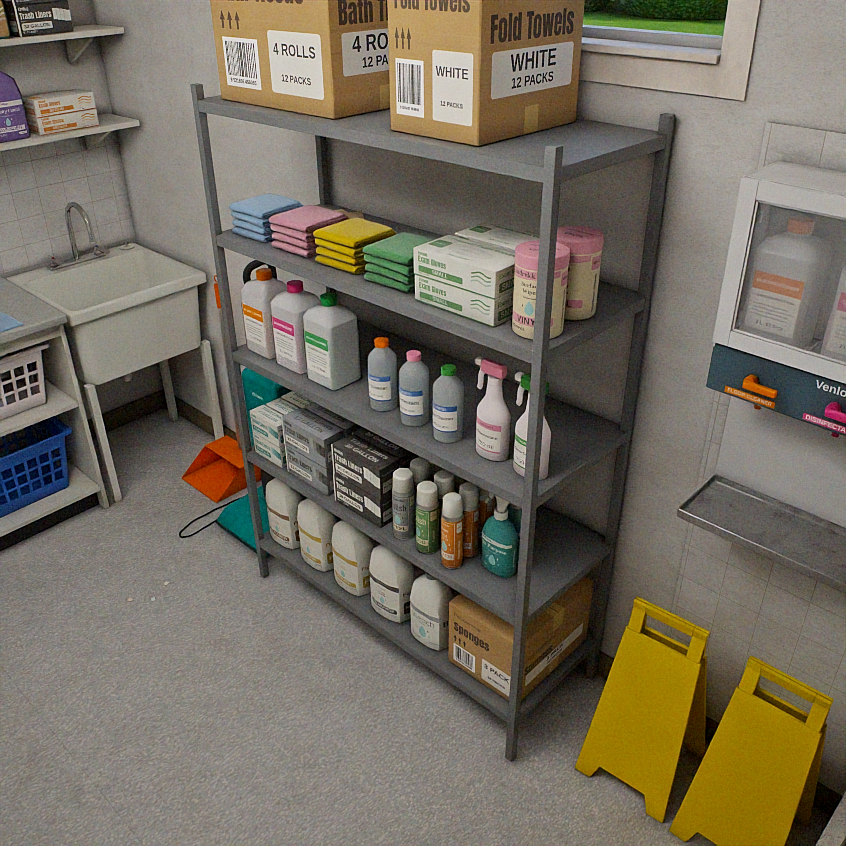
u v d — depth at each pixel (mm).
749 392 1703
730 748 2002
